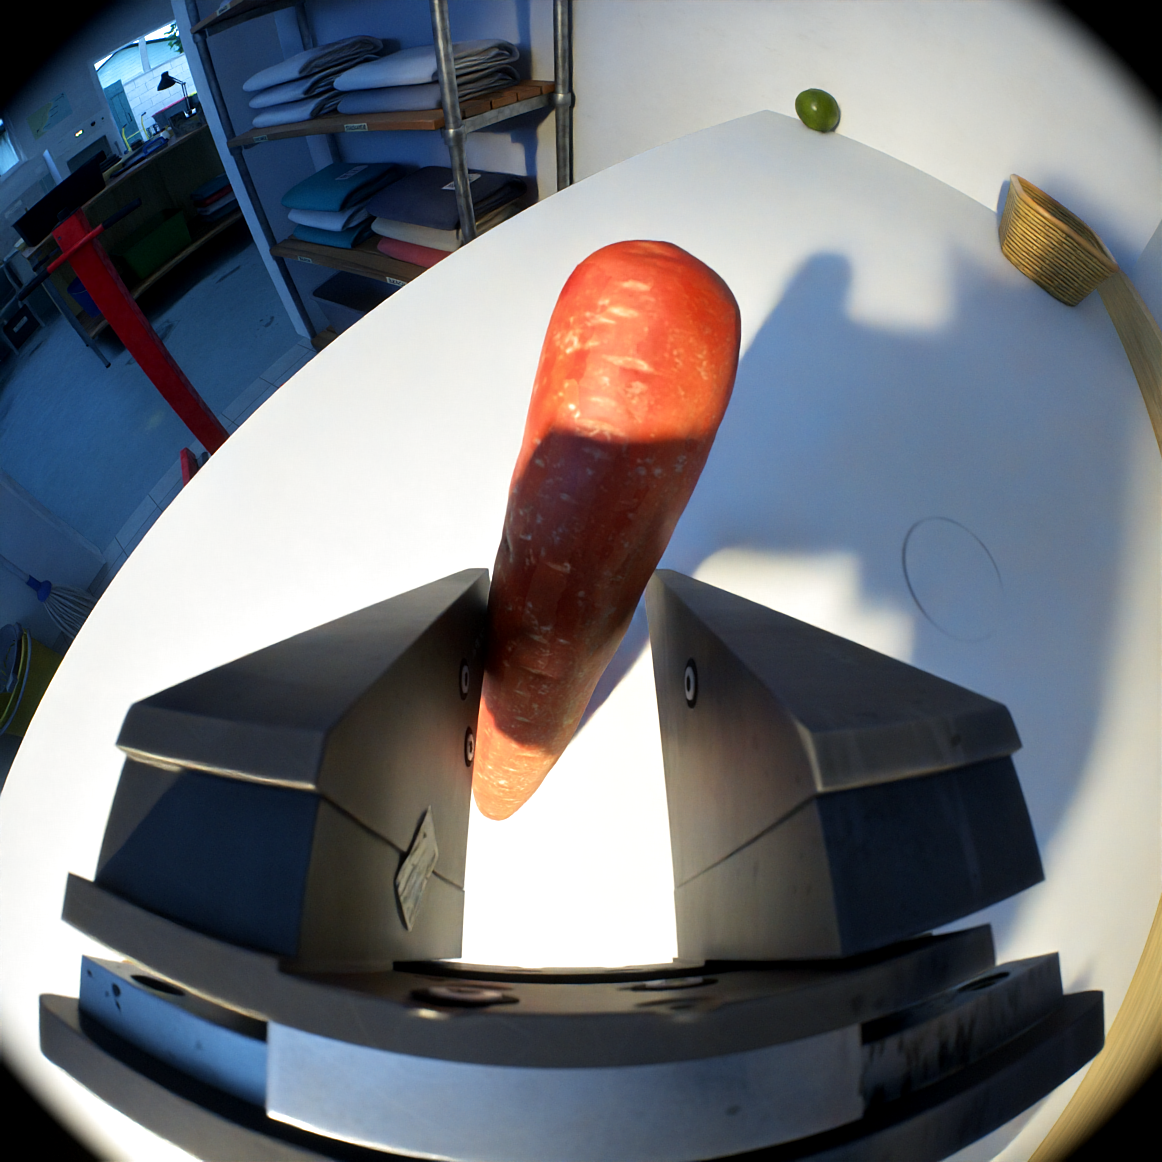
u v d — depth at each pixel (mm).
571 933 144
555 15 504
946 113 385
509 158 893
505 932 143
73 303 1619
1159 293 277
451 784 80
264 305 1761
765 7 383
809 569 200
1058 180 341
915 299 298
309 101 643
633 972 59
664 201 340
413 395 239
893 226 360
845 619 190
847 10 322
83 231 463
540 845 156
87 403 1598
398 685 56
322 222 955
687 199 344
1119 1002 90
